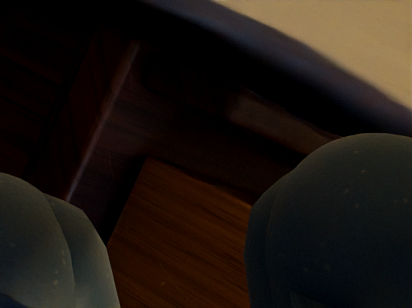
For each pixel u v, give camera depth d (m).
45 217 0.086
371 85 0.373
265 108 0.396
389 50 0.267
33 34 0.465
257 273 0.087
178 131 0.443
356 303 0.078
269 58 0.450
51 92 0.449
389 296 0.077
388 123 0.520
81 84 0.419
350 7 0.228
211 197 0.399
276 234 0.082
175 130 0.441
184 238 0.402
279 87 0.621
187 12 0.407
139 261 0.413
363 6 0.219
